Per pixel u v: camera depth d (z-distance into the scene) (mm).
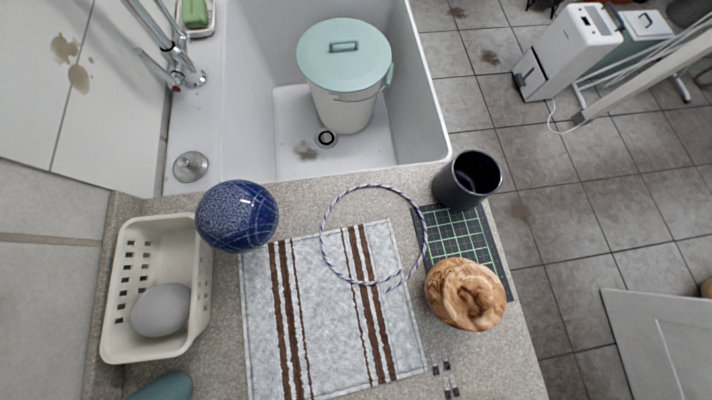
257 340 320
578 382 1101
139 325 264
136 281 309
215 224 233
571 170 1431
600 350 1144
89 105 314
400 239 372
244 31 647
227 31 545
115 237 319
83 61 313
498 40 1725
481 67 1643
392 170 407
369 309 337
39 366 233
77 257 282
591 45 1128
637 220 1354
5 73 231
